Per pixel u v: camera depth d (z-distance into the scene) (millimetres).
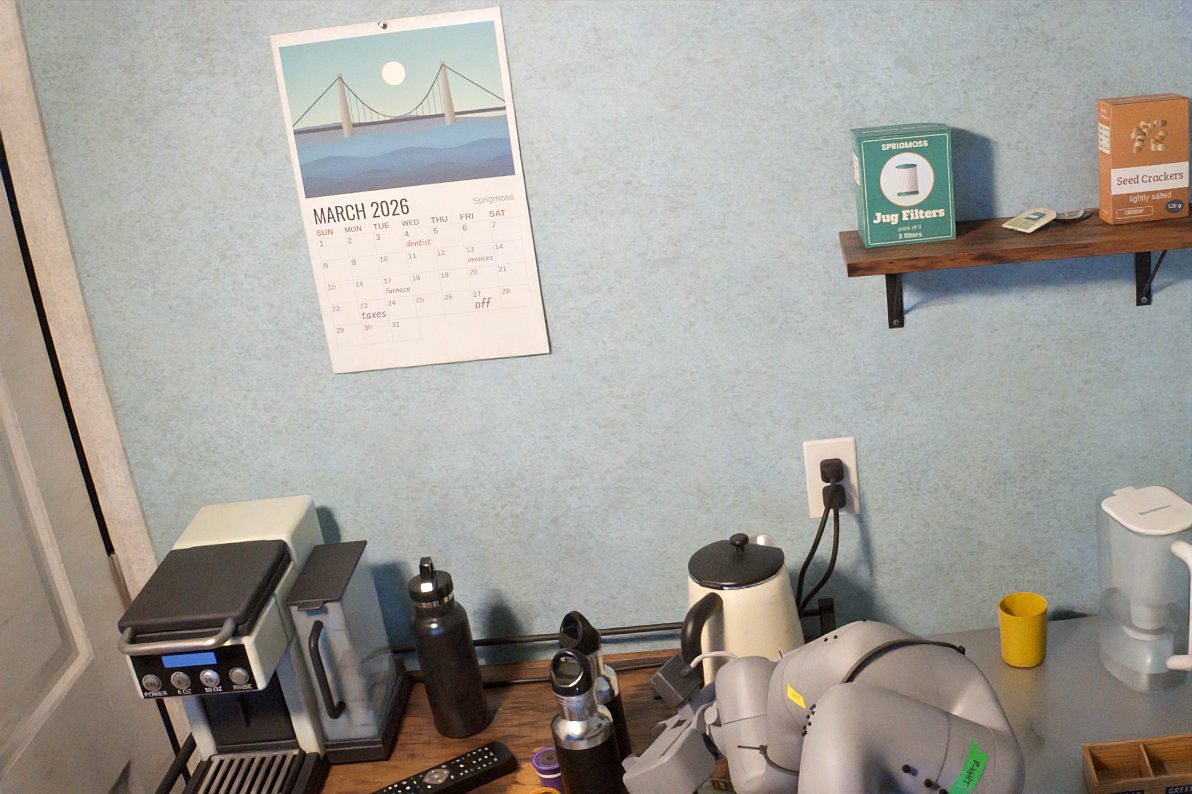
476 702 1656
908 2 1591
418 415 1725
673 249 1676
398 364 1689
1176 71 1650
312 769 1545
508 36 1562
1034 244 1570
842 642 1062
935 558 1868
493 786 1565
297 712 1555
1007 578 1890
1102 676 1739
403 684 1735
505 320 1682
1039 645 1764
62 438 1652
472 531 1792
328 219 1616
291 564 1575
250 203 1603
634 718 1687
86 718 1629
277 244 1625
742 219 1671
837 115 1634
